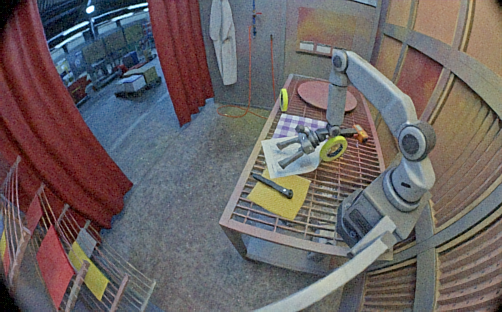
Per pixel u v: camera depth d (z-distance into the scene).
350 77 0.399
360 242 0.276
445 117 0.438
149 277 0.997
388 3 0.829
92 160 0.973
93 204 0.982
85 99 3.840
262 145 0.766
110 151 1.998
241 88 2.346
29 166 0.410
